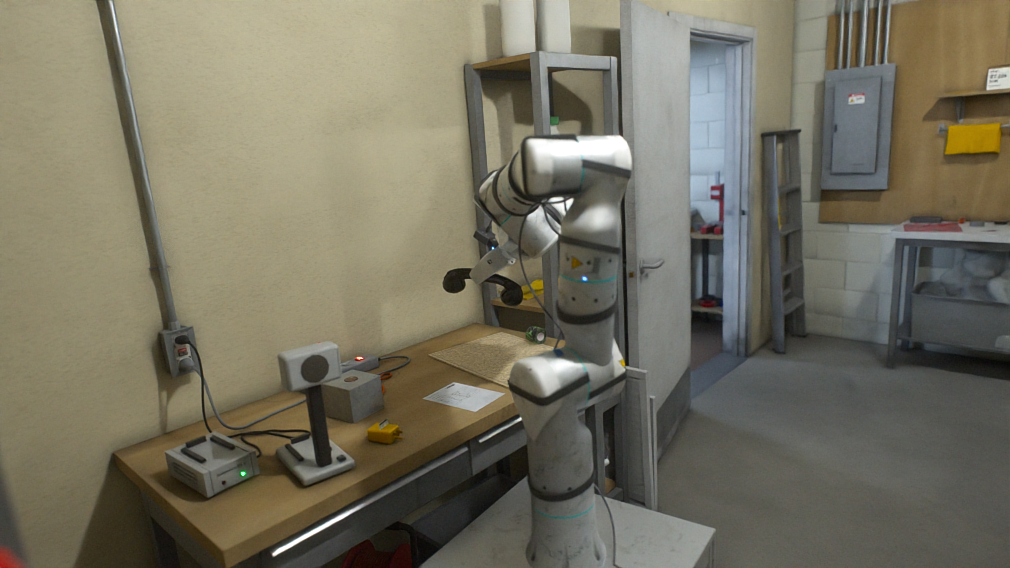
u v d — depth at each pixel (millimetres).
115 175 1421
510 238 1537
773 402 3546
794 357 4192
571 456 1148
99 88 1381
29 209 1313
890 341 3862
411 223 2052
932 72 3797
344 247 1878
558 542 1188
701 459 2996
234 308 1653
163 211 1502
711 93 4757
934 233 3561
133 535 1530
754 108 3907
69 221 1366
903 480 2705
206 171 1565
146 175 1440
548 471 1160
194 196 1550
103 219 1413
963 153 3780
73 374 1402
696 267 5149
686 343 3365
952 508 2492
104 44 1379
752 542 2377
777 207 4080
